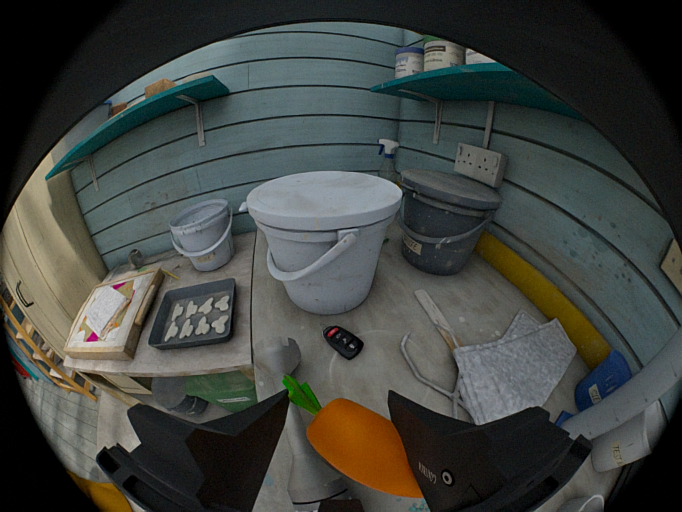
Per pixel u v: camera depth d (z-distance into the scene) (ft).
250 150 1.972
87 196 1.011
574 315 0.788
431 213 1.127
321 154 2.323
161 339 1.114
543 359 0.742
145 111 0.838
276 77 1.529
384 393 0.751
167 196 1.799
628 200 0.336
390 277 1.371
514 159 1.105
